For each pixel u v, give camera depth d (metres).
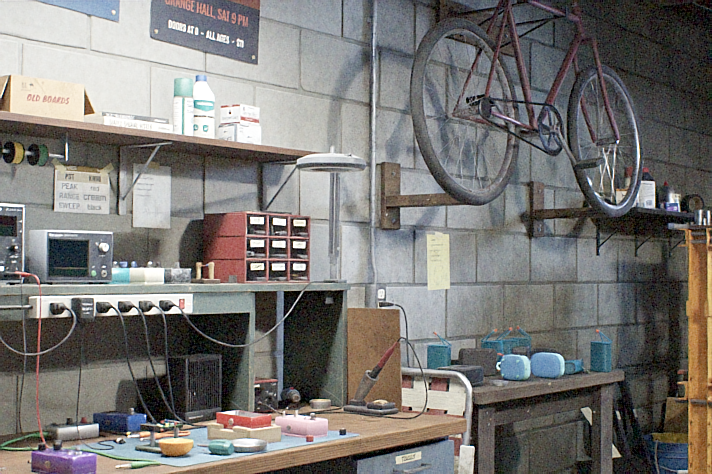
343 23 3.637
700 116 6.004
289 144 3.423
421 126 3.368
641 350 5.371
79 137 2.709
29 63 2.693
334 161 2.663
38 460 2.127
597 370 3.925
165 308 2.621
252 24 3.296
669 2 5.570
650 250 5.468
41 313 2.371
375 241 3.751
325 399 3.202
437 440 2.987
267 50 3.351
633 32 5.370
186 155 3.090
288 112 3.421
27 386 2.675
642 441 5.030
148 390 2.971
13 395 2.649
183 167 3.080
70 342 2.776
